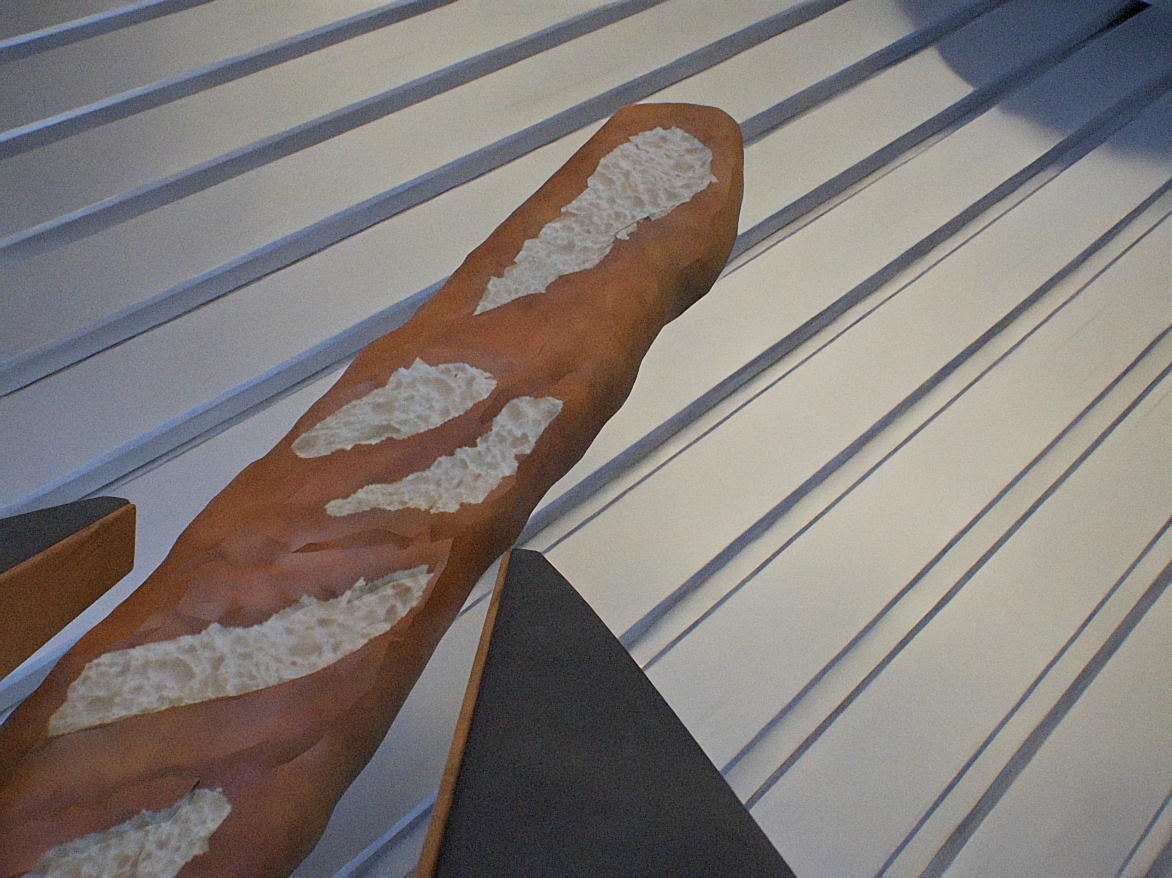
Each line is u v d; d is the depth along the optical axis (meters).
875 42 0.439
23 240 0.300
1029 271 0.373
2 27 0.345
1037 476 0.334
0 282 0.288
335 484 0.146
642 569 0.274
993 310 0.358
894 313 0.348
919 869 0.255
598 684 0.109
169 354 0.285
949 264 0.367
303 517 0.142
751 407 0.313
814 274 0.351
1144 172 0.421
